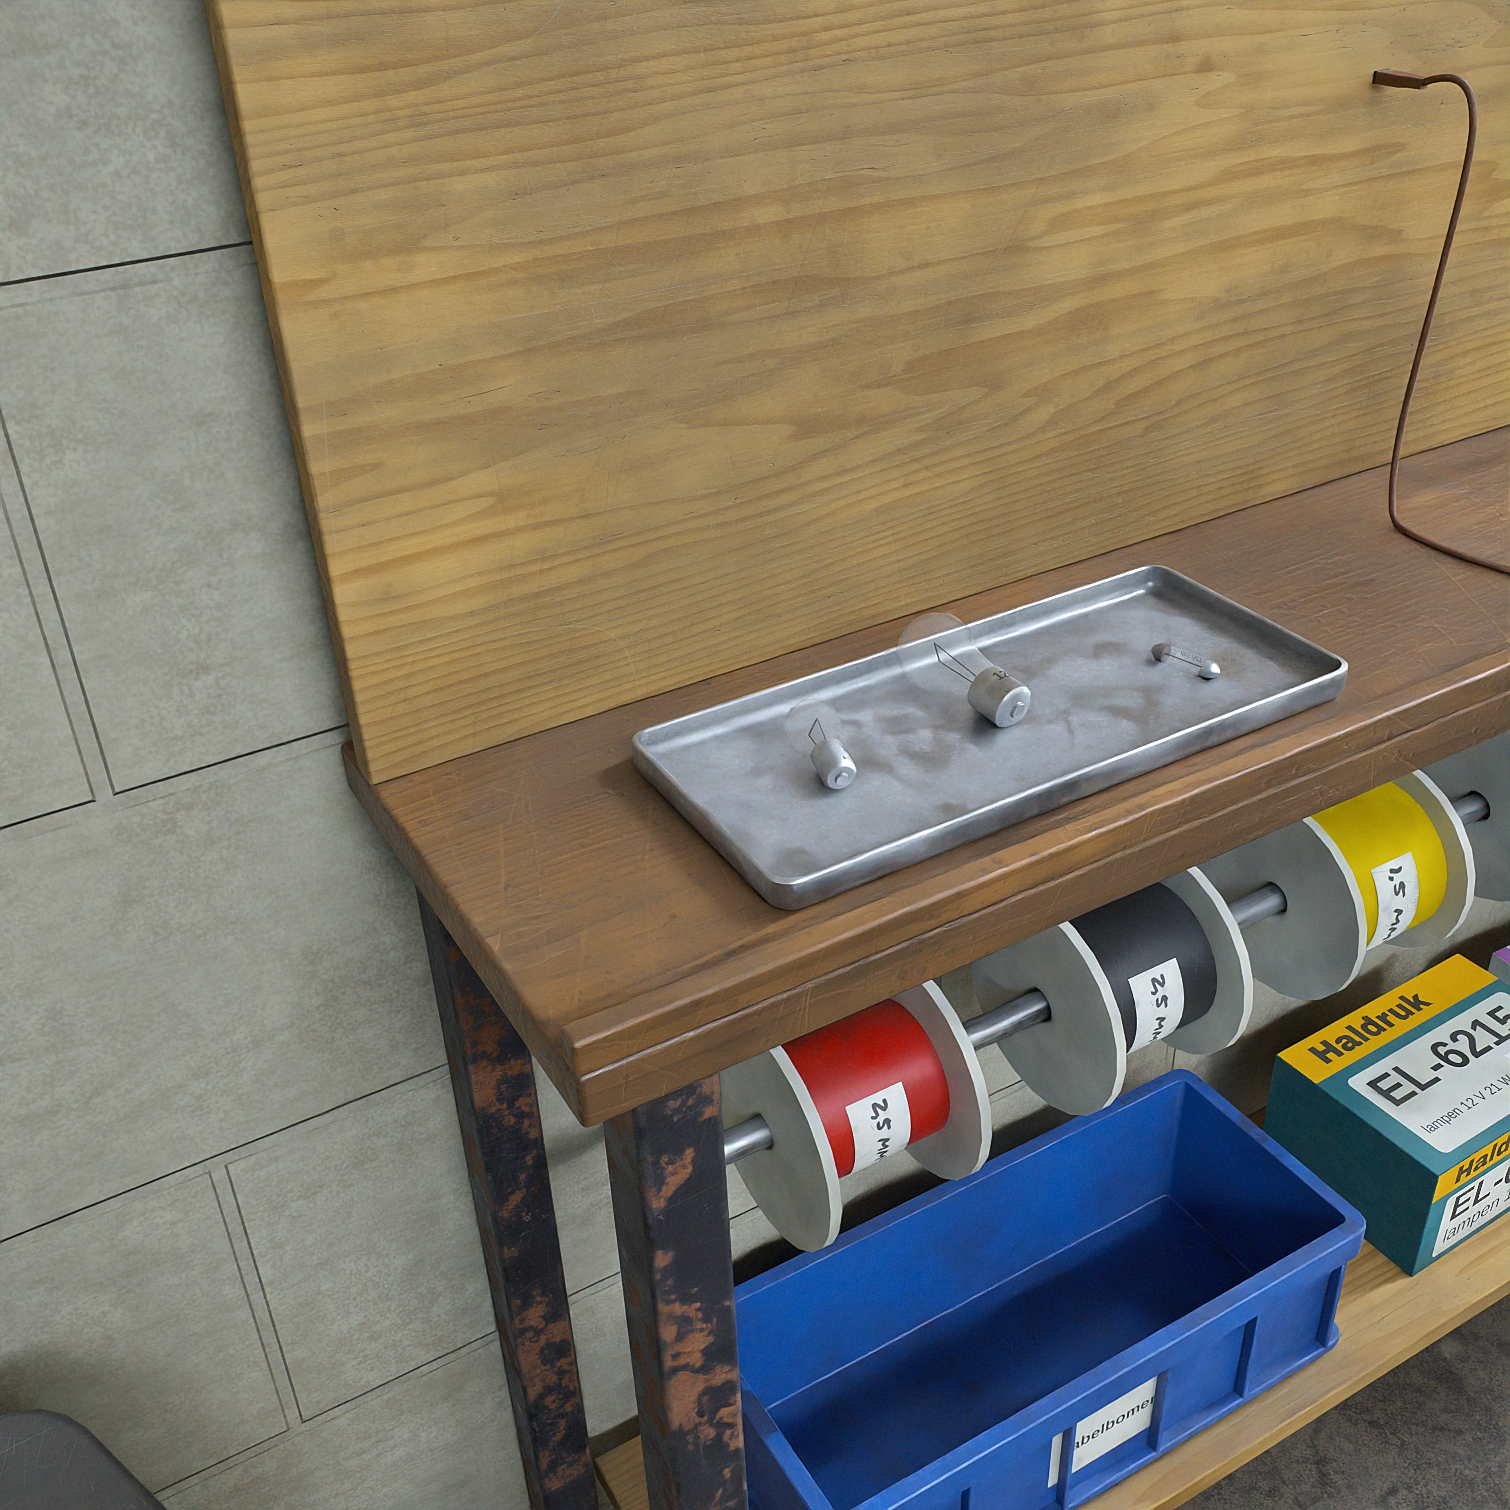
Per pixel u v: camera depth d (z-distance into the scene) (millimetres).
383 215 586
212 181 598
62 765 670
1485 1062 1148
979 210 718
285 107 553
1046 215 738
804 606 769
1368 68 798
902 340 728
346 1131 837
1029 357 771
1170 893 866
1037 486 811
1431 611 791
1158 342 809
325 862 757
